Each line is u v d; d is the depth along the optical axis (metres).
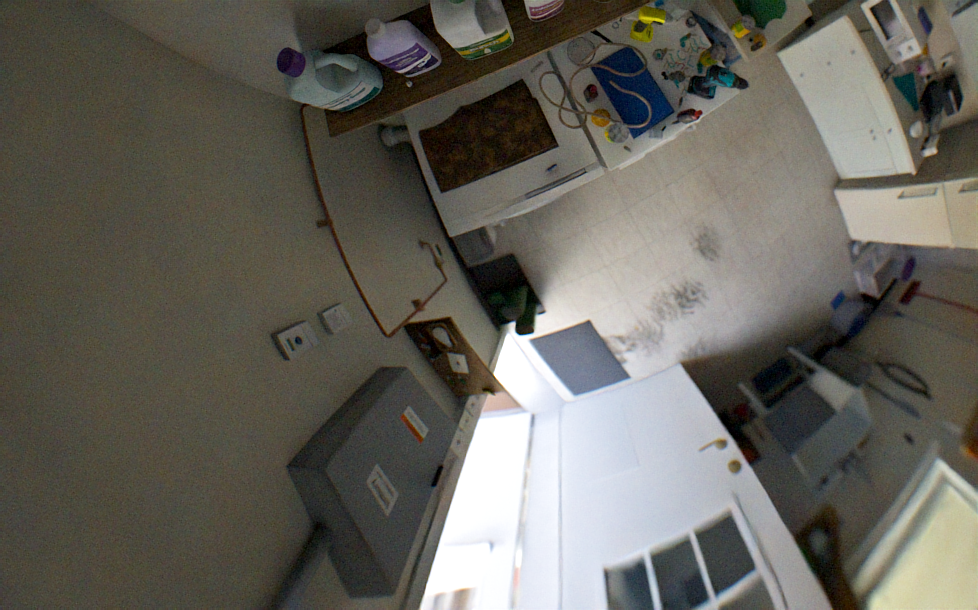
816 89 1.835
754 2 1.435
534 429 0.730
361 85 0.669
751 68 2.209
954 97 0.841
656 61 1.292
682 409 0.654
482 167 1.081
